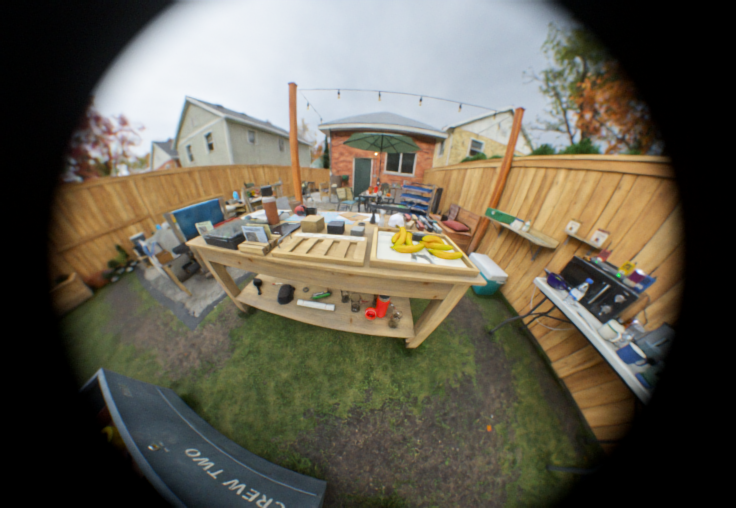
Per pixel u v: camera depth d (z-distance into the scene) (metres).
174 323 0.674
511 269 1.257
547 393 0.385
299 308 0.920
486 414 0.434
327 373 0.728
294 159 1.564
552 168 0.665
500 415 0.401
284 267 0.542
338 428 0.453
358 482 0.230
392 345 0.936
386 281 0.511
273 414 0.450
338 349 0.887
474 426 0.397
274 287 1.065
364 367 0.785
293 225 0.753
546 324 0.699
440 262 0.504
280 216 0.873
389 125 3.862
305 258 0.474
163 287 0.950
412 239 0.663
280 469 0.206
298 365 0.743
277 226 0.735
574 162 0.446
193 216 1.102
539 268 0.883
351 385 0.669
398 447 0.372
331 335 0.981
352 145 3.140
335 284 0.557
